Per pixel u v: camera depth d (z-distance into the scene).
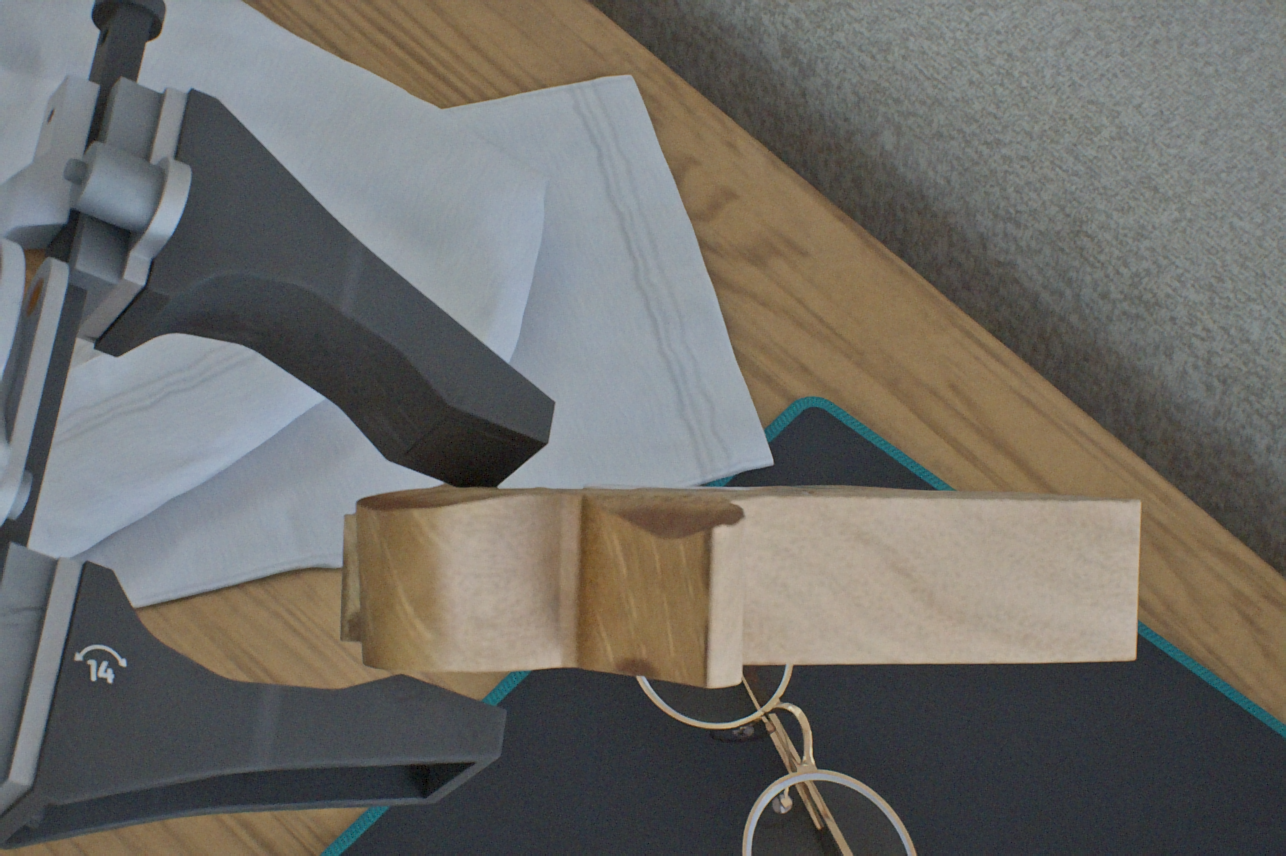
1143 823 1.008
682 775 1.009
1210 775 1.017
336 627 1.032
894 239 1.176
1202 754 1.021
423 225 1.093
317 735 0.615
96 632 0.603
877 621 0.674
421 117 1.113
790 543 0.666
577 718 1.017
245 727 0.609
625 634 0.632
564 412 1.075
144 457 1.041
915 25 1.127
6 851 0.988
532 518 0.635
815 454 1.071
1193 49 1.116
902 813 1.006
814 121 1.172
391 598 0.627
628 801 1.003
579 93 1.142
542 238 1.110
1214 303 1.081
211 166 0.650
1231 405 1.089
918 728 1.021
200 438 1.047
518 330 1.074
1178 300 1.089
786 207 1.125
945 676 1.031
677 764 1.011
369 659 0.630
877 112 1.143
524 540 0.634
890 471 1.069
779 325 1.099
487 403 0.659
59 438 1.043
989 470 1.074
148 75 1.120
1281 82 1.110
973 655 0.681
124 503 1.035
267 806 0.632
